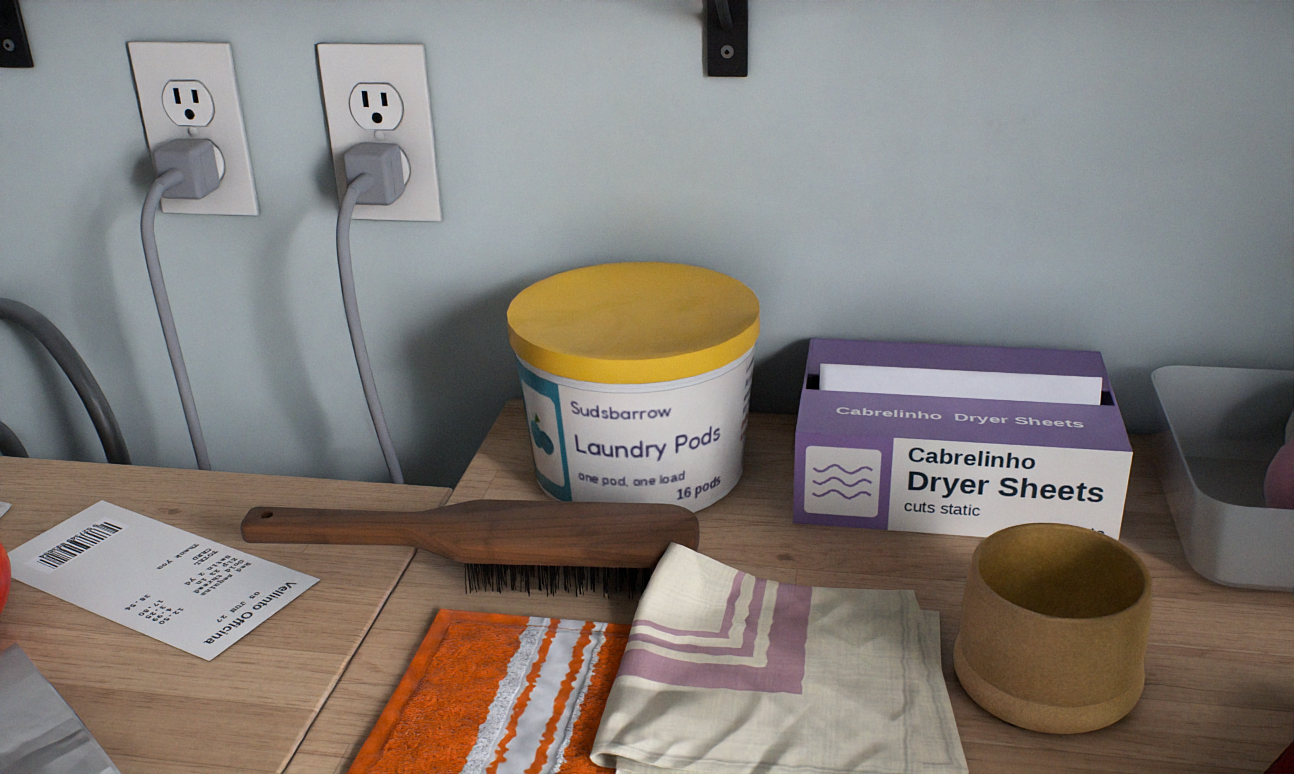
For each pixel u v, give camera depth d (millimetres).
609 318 741
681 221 820
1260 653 626
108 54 838
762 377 859
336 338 905
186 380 838
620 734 570
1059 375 769
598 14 769
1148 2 712
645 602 650
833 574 696
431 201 839
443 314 881
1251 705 593
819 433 713
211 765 577
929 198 784
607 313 748
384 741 583
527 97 801
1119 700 575
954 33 738
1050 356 793
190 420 850
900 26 742
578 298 770
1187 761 562
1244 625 646
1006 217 781
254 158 853
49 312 938
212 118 840
